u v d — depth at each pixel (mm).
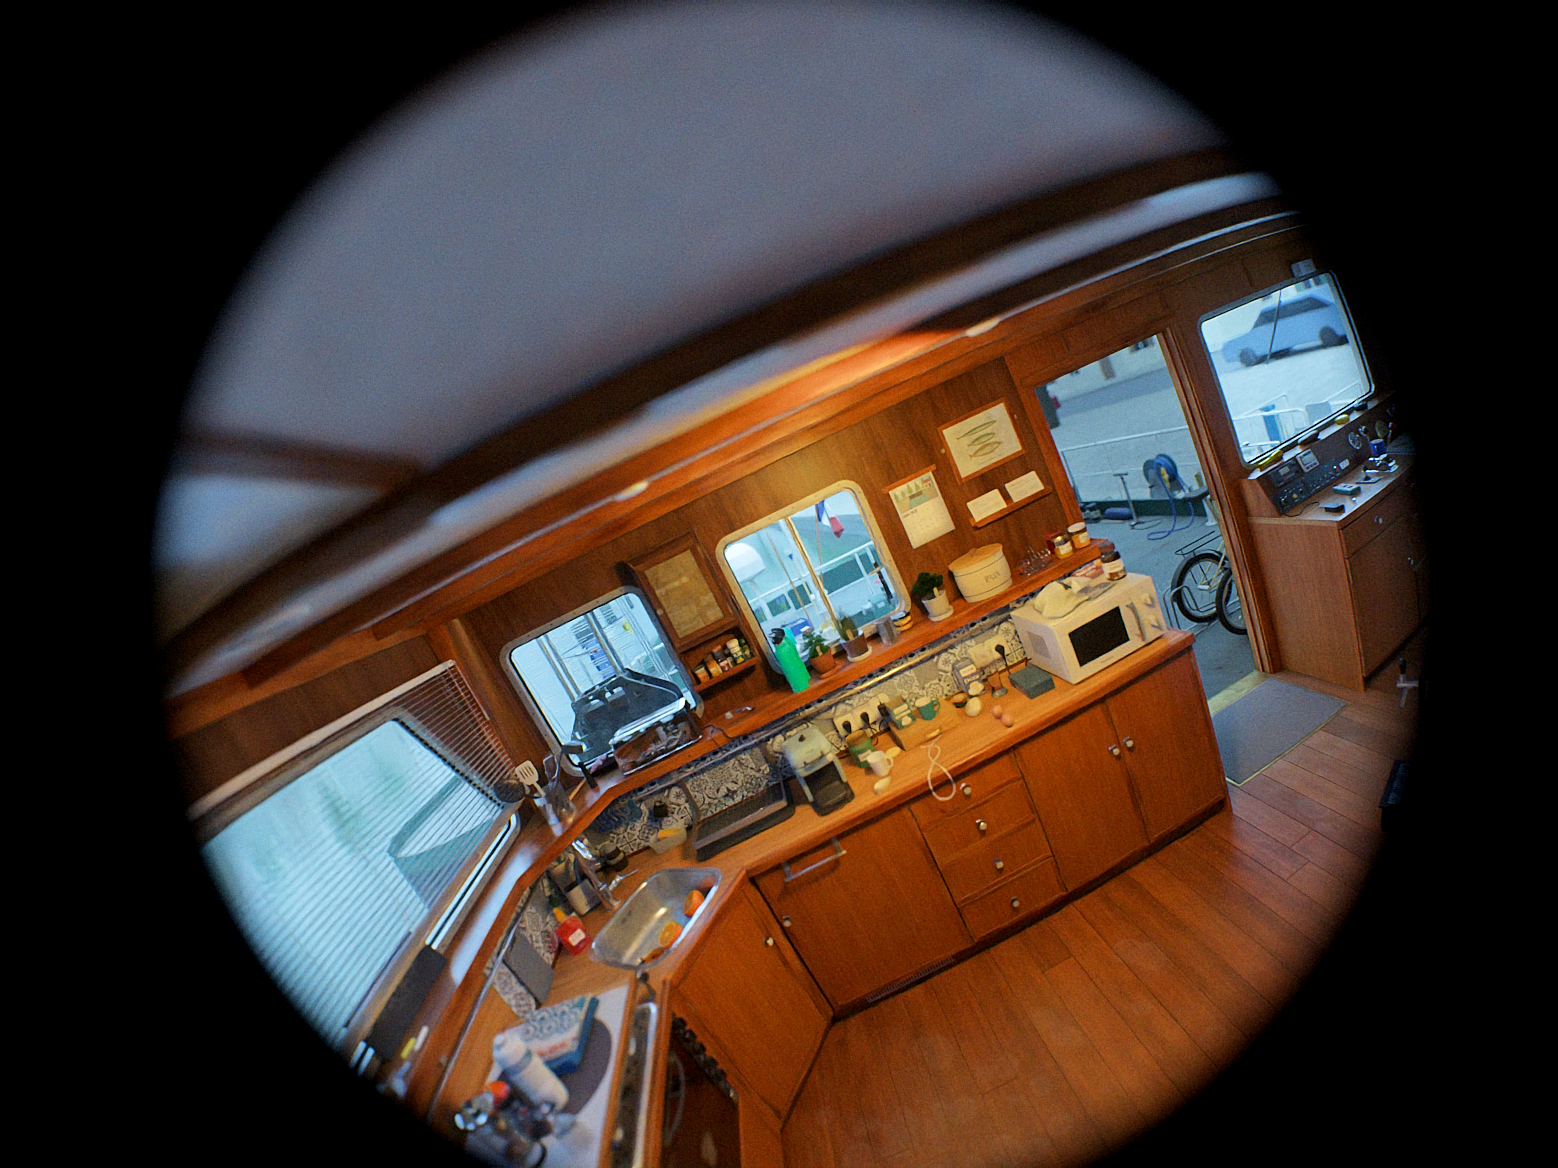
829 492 2422
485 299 397
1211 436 2575
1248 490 2573
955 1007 1996
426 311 370
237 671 1254
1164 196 744
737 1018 1743
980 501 2497
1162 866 2132
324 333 325
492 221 315
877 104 371
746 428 1322
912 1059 1866
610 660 2666
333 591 1057
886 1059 1912
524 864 1914
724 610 2333
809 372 1322
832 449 2400
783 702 2292
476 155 255
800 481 2405
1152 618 2039
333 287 289
